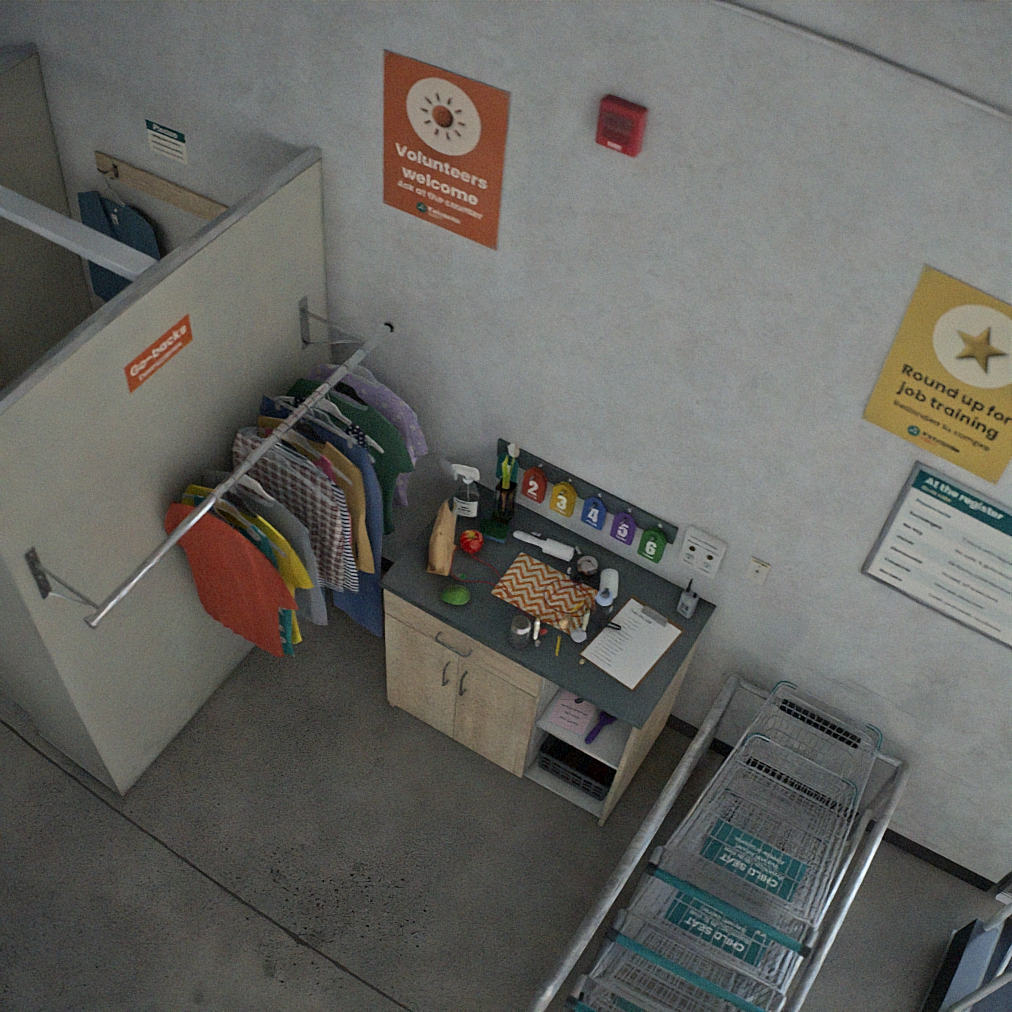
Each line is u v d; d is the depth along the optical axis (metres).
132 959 3.899
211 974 3.897
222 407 3.727
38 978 3.804
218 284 3.378
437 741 4.590
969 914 4.206
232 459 3.941
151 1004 3.797
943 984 3.873
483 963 4.014
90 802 4.284
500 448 4.032
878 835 3.644
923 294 2.699
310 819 4.331
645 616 3.934
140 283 3.058
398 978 3.953
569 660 3.809
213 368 3.571
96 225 4.390
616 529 3.945
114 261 3.106
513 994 3.944
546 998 3.267
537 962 4.029
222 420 3.765
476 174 3.241
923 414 2.943
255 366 3.792
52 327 4.798
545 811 4.426
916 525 3.217
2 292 4.412
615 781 4.070
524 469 4.038
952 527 3.143
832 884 3.962
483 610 3.912
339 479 3.730
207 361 3.522
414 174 3.371
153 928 3.986
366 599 4.295
